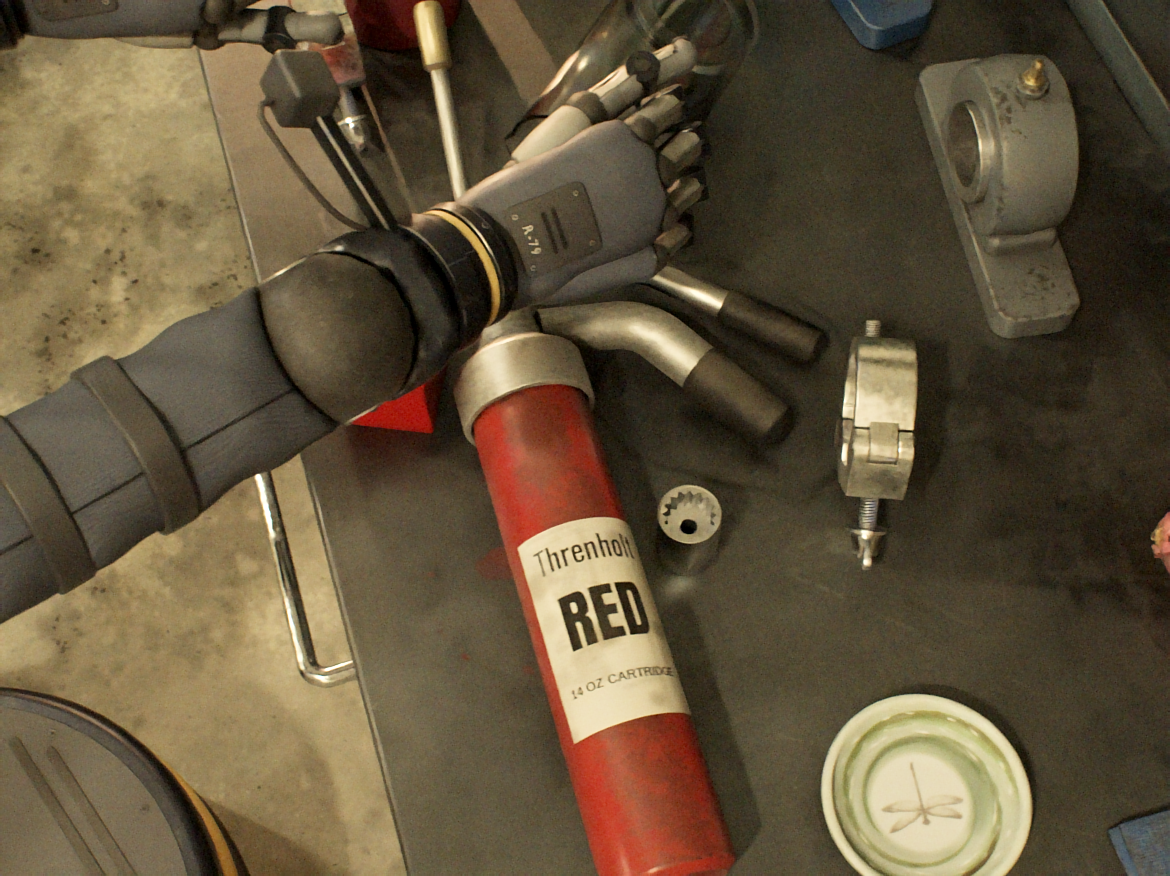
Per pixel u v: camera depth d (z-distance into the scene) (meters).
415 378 0.656
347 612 0.770
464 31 0.950
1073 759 0.726
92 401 0.579
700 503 0.757
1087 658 0.750
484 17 0.955
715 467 0.803
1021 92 0.784
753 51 0.937
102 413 0.575
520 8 0.958
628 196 0.698
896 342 0.736
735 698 0.744
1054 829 0.711
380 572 0.780
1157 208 0.875
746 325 0.823
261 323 0.612
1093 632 0.756
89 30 0.686
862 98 0.918
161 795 1.374
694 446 0.810
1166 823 0.700
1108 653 0.751
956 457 0.803
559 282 0.701
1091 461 0.800
